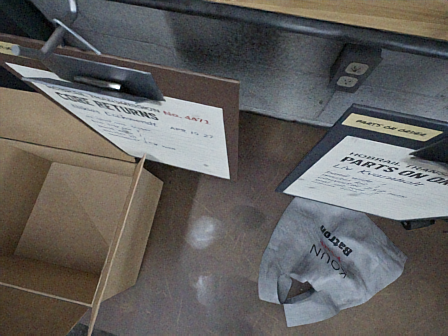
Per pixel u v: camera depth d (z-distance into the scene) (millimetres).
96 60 173
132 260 587
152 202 651
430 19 106
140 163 425
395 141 175
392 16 109
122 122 289
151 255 655
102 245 663
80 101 258
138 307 619
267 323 600
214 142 274
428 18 106
